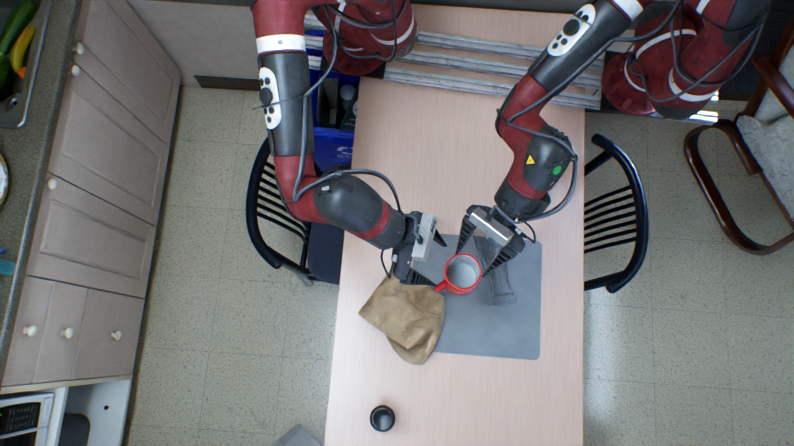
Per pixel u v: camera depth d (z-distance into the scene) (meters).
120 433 2.040
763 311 2.278
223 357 2.245
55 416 1.659
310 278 2.108
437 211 1.620
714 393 2.211
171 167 2.416
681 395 2.209
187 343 2.257
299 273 1.899
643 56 1.322
